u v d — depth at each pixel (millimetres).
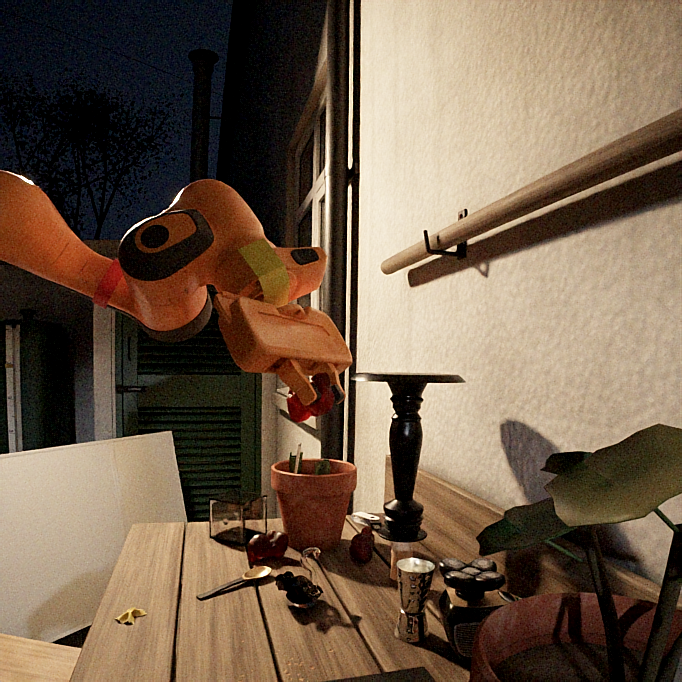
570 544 543
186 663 529
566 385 580
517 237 668
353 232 1425
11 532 1817
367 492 1318
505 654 332
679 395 425
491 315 739
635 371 476
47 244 614
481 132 743
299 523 864
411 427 704
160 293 574
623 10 447
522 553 618
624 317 489
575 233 555
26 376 2799
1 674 740
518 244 666
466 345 814
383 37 1146
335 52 1340
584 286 545
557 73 561
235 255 566
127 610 637
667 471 205
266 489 2976
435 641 585
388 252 1155
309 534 865
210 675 509
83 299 3506
